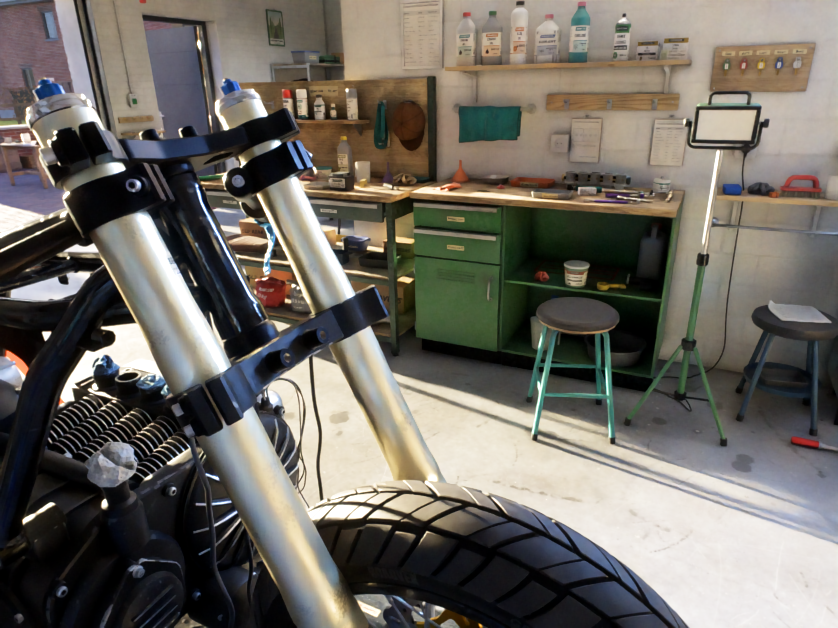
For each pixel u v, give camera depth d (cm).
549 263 308.6
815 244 259.9
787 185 244.8
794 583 170.2
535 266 304.0
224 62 668.4
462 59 286.3
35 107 46.3
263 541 52.2
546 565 52.3
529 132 297.7
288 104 341.7
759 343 258.2
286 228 66.0
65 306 59.5
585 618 50.3
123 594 68.8
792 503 202.1
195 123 700.5
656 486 211.8
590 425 250.0
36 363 58.7
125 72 560.9
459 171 308.7
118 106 559.6
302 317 339.2
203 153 59.4
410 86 313.4
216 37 655.2
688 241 282.4
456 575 53.5
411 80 312.0
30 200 783.3
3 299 63.3
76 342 58.7
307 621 53.2
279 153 63.9
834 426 246.1
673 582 171.3
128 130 572.8
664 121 268.4
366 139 335.7
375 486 65.3
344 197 294.5
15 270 46.7
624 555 181.3
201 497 81.1
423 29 302.4
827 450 230.4
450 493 59.2
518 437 242.4
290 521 52.6
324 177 336.8
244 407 51.1
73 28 518.0
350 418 258.4
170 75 695.7
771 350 282.8
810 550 182.0
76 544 68.3
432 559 54.6
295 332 62.8
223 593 77.2
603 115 279.8
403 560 56.4
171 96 706.5
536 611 51.4
